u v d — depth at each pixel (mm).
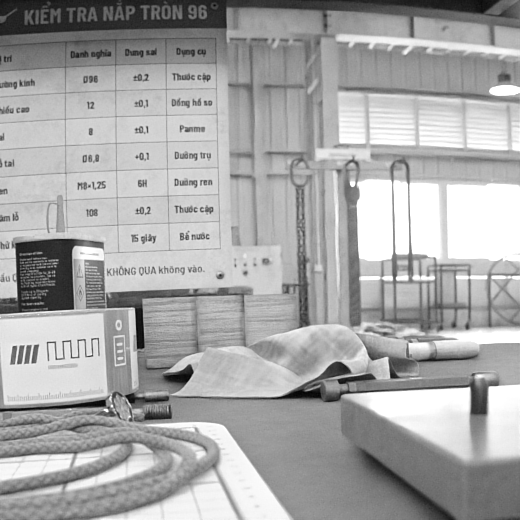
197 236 701
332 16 8539
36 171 663
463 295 16165
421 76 15346
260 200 14983
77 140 666
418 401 263
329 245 8899
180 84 675
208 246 704
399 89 15217
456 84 15517
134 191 683
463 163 15816
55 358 373
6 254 669
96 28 651
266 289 8727
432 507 210
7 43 637
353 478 246
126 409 338
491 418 225
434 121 15472
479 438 196
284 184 15180
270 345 509
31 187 664
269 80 14792
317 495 226
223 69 680
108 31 654
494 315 16293
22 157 658
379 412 242
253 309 631
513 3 685
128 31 657
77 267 487
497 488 174
